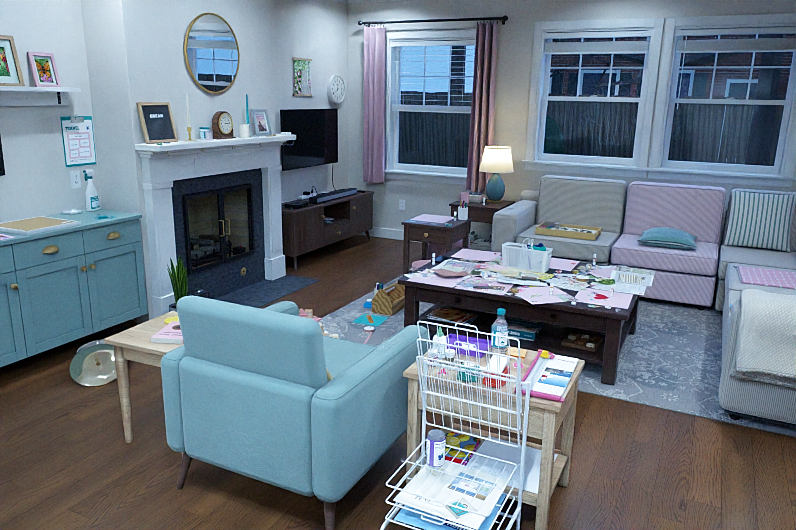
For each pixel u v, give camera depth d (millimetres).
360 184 7281
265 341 2234
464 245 5497
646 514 2532
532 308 3748
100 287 3966
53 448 2912
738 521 2503
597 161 6165
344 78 6999
